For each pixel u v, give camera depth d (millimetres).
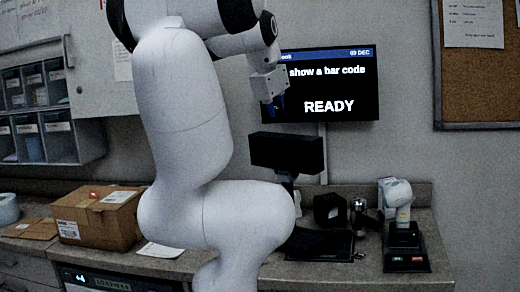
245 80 1408
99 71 1272
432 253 1032
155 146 486
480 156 1256
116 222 1177
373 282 944
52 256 1230
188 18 458
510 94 1162
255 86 994
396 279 939
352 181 1403
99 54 1255
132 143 1601
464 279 1384
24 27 1595
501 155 1234
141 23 463
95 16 1223
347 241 1167
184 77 431
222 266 581
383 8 1220
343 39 1283
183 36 434
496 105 1185
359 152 1370
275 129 1427
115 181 1666
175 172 496
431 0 1152
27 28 1591
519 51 1116
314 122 1384
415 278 929
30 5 1556
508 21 1102
